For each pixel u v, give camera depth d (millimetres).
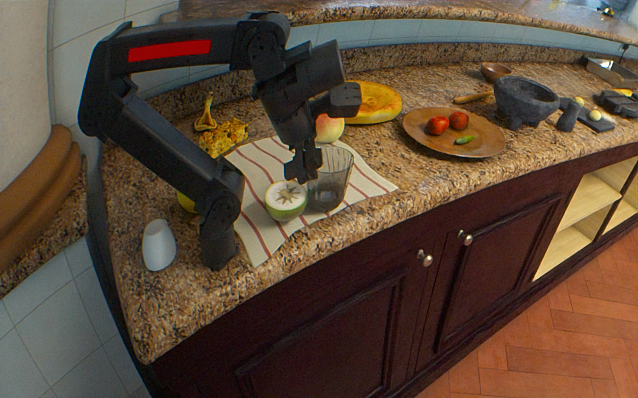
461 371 1658
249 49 288
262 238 537
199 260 451
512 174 1012
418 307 1149
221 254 454
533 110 1071
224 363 565
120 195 401
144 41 181
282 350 704
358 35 954
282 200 549
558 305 2153
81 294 368
